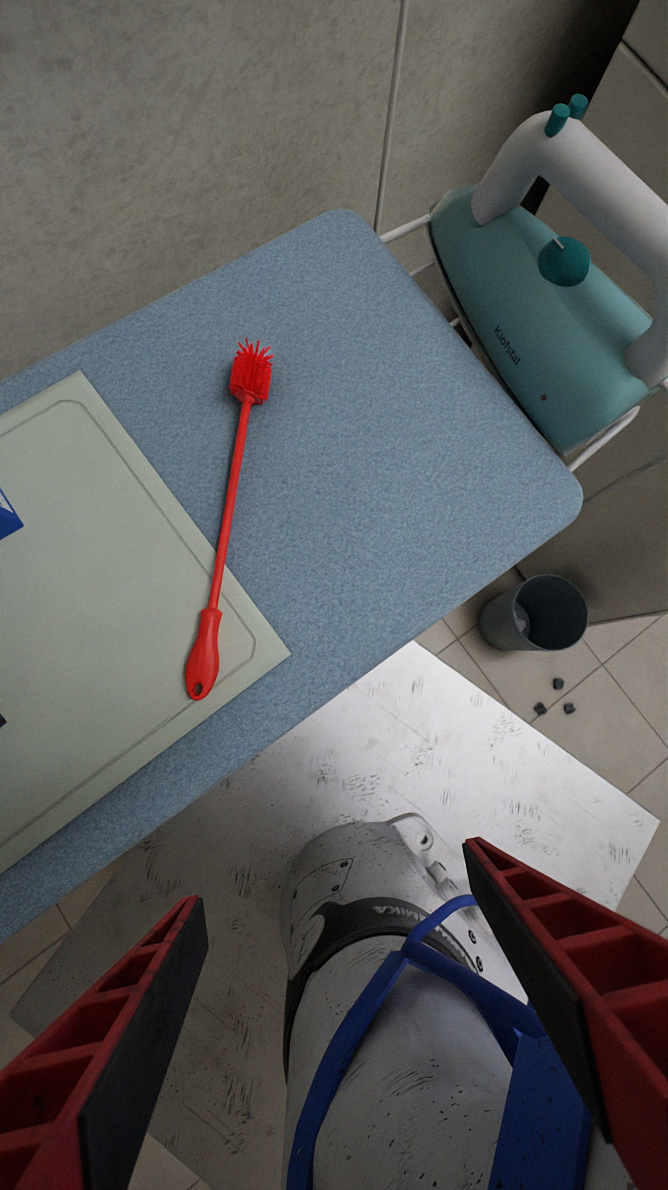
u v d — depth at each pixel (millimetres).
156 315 381
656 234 278
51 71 316
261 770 396
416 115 515
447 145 577
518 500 371
